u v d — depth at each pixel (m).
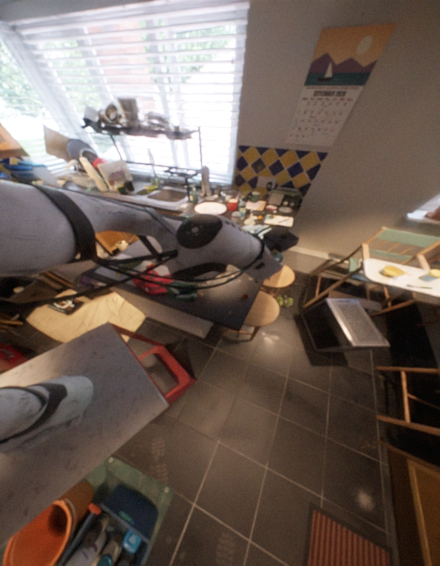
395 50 0.727
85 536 0.703
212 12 0.887
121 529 0.790
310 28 0.754
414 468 0.816
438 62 0.716
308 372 1.273
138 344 1.398
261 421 1.071
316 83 0.872
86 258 0.182
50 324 1.500
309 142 1.077
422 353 1.386
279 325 1.541
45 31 1.128
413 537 0.748
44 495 0.362
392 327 1.546
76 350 0.574
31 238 0.131
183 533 0.788
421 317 1.625
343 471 0.930
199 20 0.933
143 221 0.262
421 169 1.004
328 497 0.867
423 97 0.799
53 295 1.697
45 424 0.379
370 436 1.031
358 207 1.301
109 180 1.593
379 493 0.879
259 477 0.910
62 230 0.148
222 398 1.152
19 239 0.125
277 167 1.262
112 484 0.885
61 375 0.521
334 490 0.884
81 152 1.527
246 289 0.770
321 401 1.149
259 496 0.867
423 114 0.839
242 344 1.413
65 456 0.403
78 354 0.565
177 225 0.301
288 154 1.170
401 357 1.361
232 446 0.991
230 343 1.417
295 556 0.752
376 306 1.328
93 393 0.490
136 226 0.267
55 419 0.390
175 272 0.285
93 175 1.424
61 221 0.147
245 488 0.883
